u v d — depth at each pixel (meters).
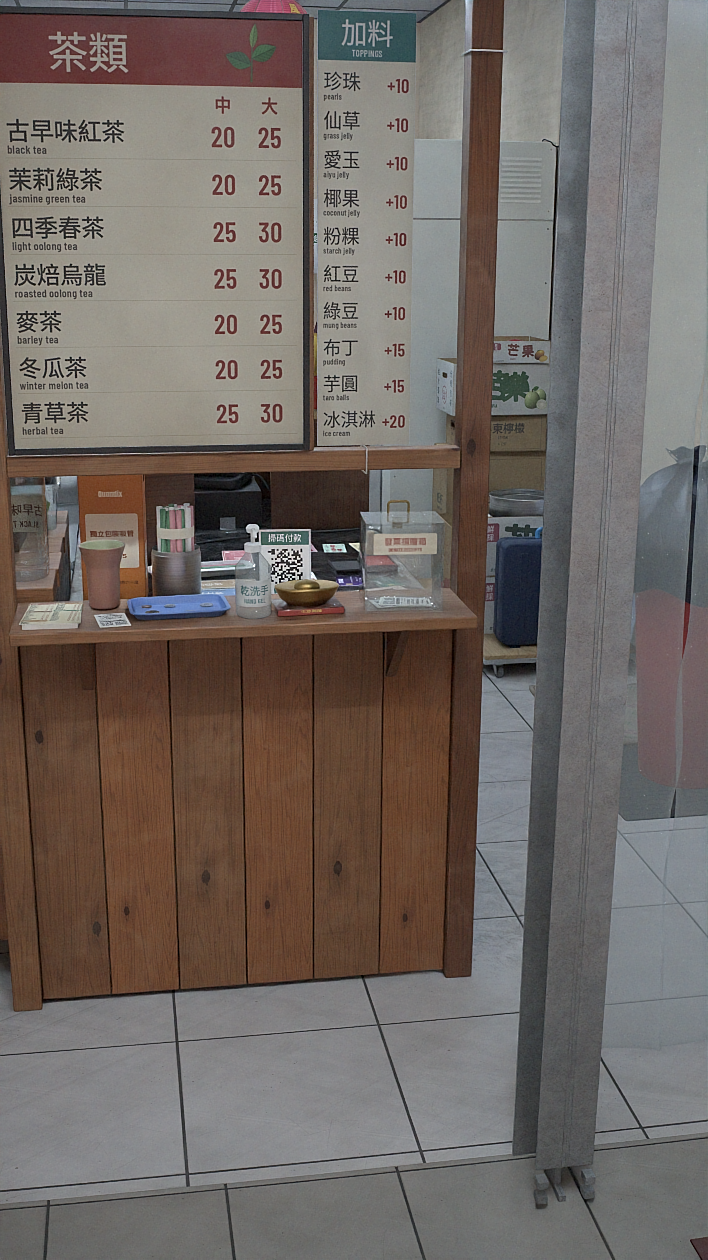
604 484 1.926
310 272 2.508
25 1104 2.517
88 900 2.797
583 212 1.946
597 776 2.053
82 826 2.750
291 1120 2.479
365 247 2.501
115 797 2.744
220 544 3.370
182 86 2.372
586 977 2.150
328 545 3.361
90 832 2.757
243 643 2.699
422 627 2.551
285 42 2.379
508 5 6.541
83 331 2.460
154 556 2.724
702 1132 2.449
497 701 4.784
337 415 2.579
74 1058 2.663
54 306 2.440
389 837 2.869
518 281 5.928
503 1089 2.576
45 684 2.656
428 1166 2.355
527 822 3.780
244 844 2.888
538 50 6.109
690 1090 2.572
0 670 2.615
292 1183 2.310
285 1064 2.651
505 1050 2.702
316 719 2.769
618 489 1.932
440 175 5.748
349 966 2.940
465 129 2.509
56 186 2.384
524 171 5.800
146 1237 2.177
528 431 5.748
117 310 2.460
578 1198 2.275
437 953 2.966
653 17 1.759
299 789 2.805
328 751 2.793
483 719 4.602
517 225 5.860
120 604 2.634
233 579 3.020
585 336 1.863
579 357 1.873
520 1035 2.316
